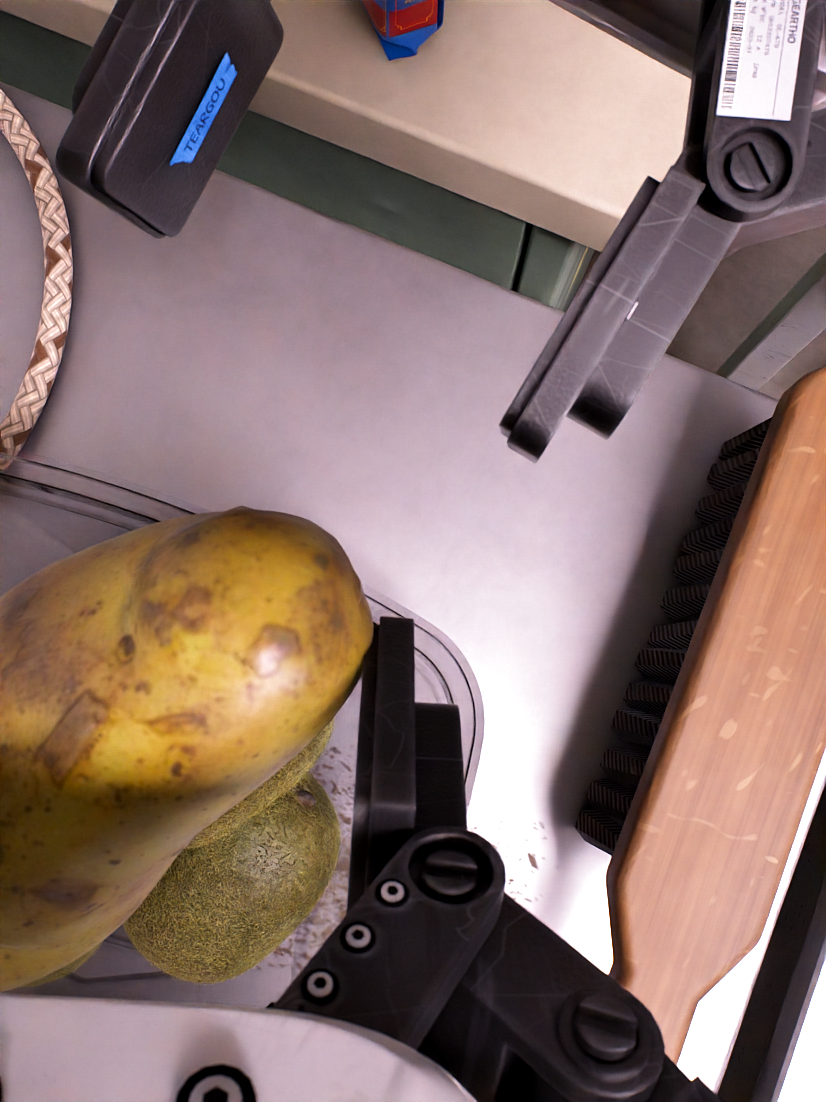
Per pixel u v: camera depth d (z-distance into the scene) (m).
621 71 0.336
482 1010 0.096
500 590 0.325
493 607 0.324
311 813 0.267
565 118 0.333
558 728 0.318
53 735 0.123
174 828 0.126
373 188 0.387
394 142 0.343
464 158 0.334
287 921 0.261
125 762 0.121
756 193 0.123
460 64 0.336
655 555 0.328
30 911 0.126
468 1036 0.100
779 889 0.309
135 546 0.138
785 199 0.120
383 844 0.109
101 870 0.126
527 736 0.317
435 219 0.389
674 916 0.247
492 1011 0.095
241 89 0.149
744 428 0.335
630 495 0.331
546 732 0.317
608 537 0.328
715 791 0.252
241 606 0.121
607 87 0.335
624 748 0.311
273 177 0.414
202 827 0.131
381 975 0.091
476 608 0.324
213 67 0.138
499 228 0.375
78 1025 0.077
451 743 0.128
